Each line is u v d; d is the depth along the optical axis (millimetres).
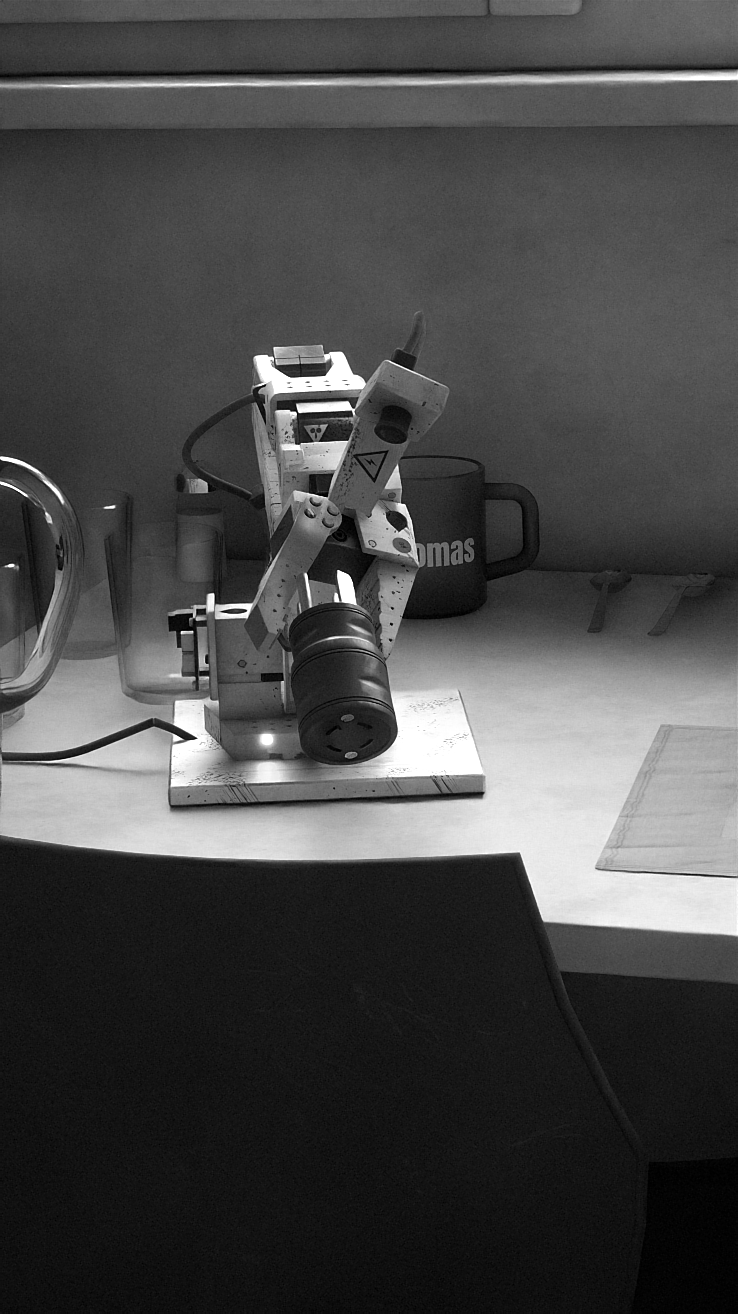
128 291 2059
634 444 1989
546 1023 1230
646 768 1561
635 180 1940
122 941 1250
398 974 1226
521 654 1804
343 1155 1266
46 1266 1344
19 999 1287
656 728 1638
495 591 1967
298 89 1892
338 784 1520
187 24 1998
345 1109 1257
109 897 1242
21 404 2104
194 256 2039
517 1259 1273
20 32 2033
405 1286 1287
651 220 1944
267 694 1579
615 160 1940
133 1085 1283
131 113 1927
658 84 1829
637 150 1935
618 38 1921
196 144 2016
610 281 1963
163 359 2065
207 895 1226
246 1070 1260
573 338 1980
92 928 1252
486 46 1946
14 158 2056
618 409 1985
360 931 1219
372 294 2011
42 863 1247
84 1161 1310
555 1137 1247
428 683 1744
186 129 2015
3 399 2107
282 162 2003
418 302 2003
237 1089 1266
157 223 2040
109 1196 1312
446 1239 1274
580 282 1969
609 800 1511
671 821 1472
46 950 1268
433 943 1218
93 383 2085
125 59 2017
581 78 1856
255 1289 1306
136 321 2063
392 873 1207
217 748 1582
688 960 1322
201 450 2076
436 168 1975
